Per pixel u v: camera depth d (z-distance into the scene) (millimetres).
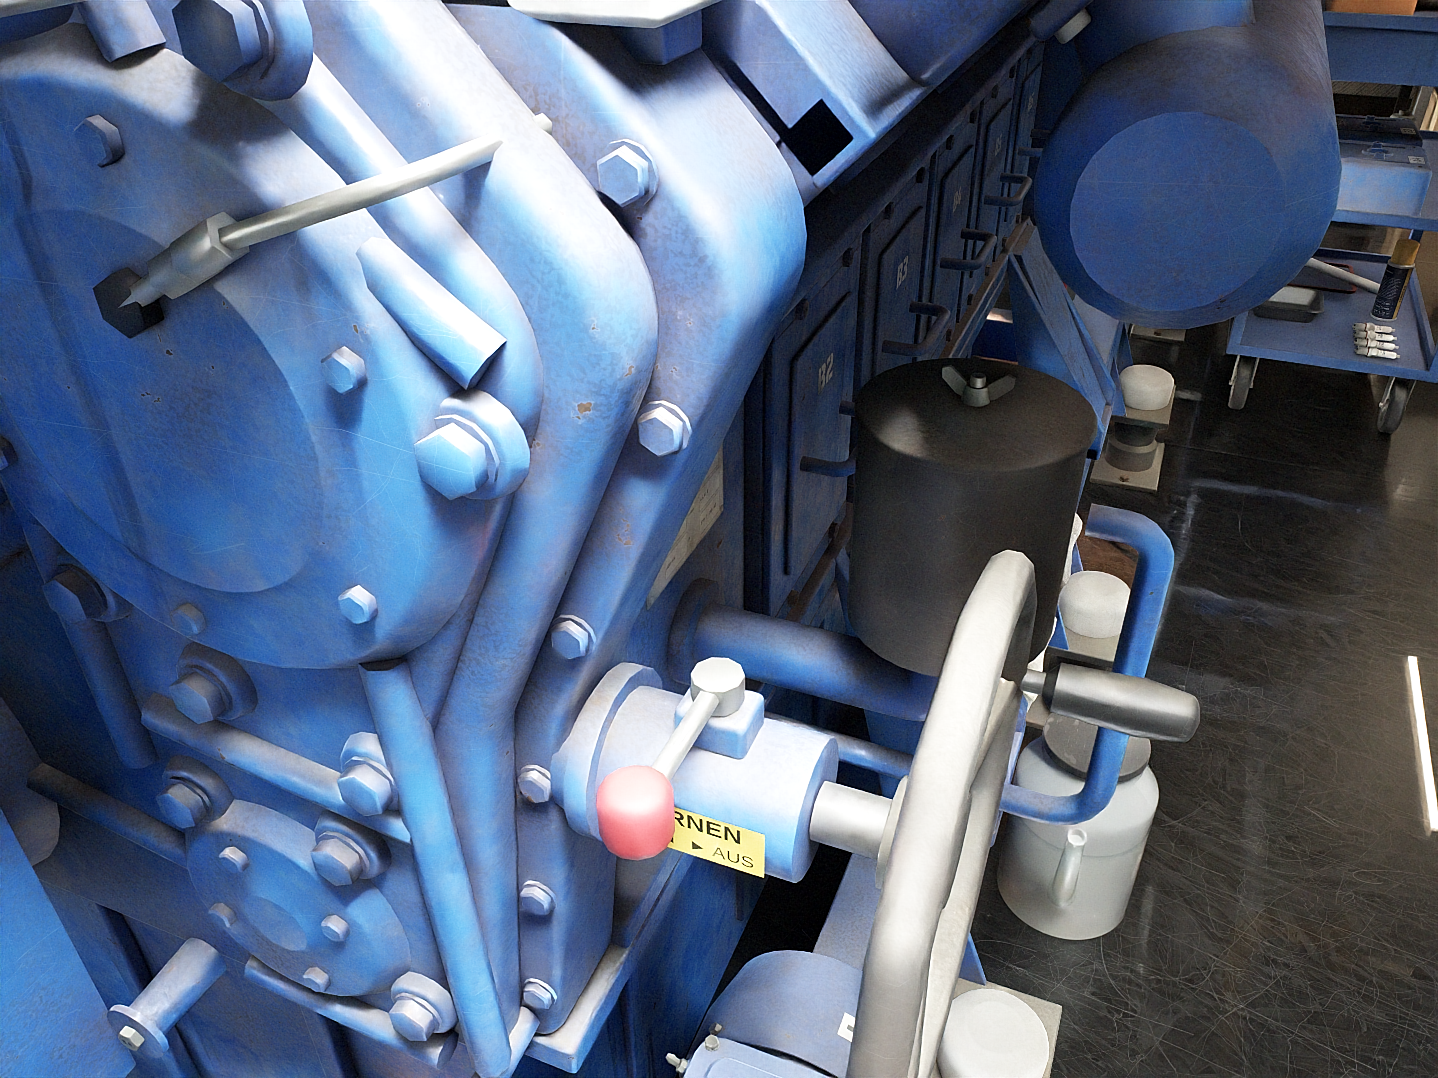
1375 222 2400
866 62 419
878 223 961
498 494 376
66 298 388
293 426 378
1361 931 1539
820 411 894
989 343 2747
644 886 737
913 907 374
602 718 515
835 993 827
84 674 544
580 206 345
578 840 587
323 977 606
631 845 426
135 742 565
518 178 337
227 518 418
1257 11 501
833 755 530
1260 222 441
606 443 383
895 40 435
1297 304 2879
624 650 563
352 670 473
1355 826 1690
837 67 399
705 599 746
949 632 608
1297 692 1935
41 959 599
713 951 1159
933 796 380
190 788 561
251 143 336
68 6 345
